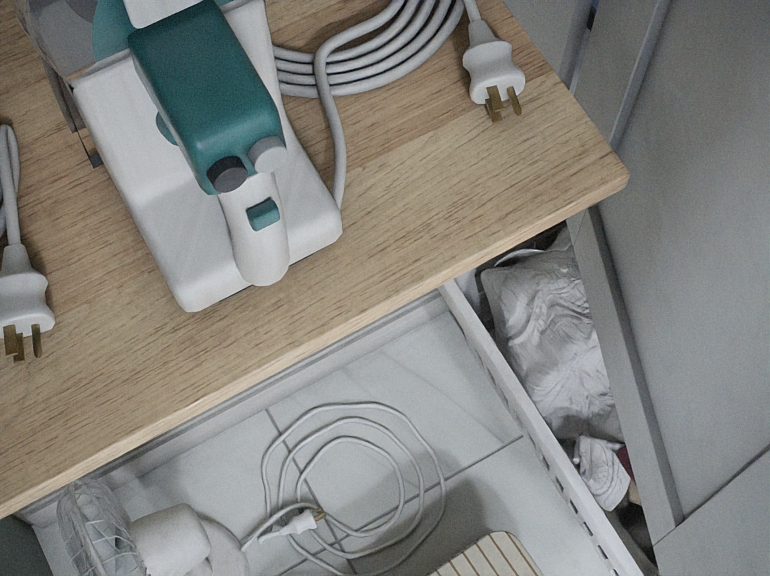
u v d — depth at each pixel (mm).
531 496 1534
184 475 1547
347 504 1530
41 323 594
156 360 600
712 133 577
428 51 673
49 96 668
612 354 822
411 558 1501
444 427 1574
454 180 644
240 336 606
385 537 1512
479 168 647
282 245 548
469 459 1555
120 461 1473
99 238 630
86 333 607
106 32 457
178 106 455
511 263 1461
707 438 663
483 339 1349
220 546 1485
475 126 659
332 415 1581
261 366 599
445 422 1576
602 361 1360
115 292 617
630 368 779
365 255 625
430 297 1571
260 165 467
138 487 1540
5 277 593
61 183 644
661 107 650
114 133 541
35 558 1438
